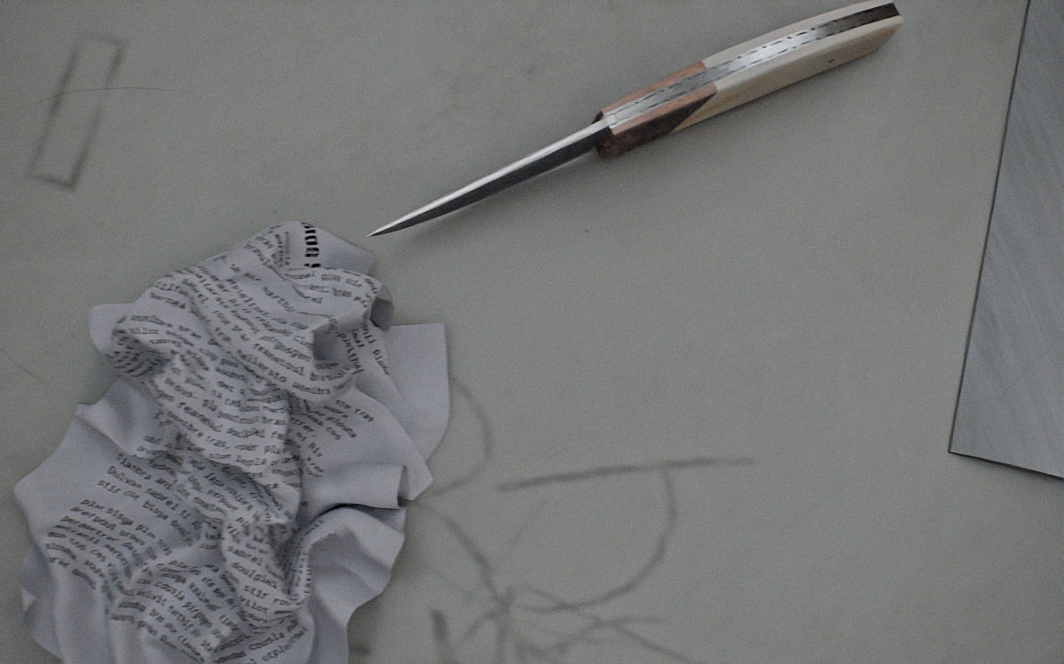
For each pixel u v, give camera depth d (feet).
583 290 1.273
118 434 1.184
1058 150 1.286
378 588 1.195
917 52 1.334
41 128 1.321
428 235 1.289
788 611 1.194
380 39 1.343
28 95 1.331
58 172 1.309
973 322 1.257
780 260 1.279
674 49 1.337
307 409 1.132
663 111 1.222
